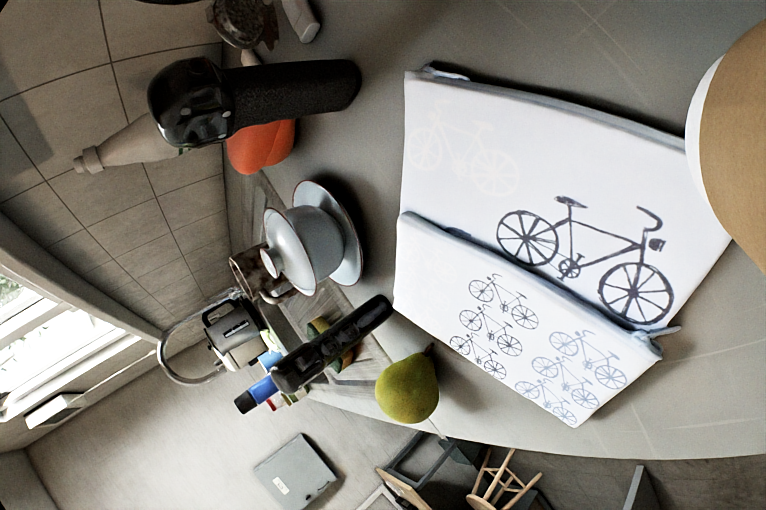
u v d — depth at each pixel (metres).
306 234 0.245
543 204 0.134
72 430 1.050
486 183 0.149
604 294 0.129
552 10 0.093
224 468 1.402
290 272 0.262
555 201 0.128
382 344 0.364
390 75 0.170
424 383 0.266
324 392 0.834
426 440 2.035
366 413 0.606
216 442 1.448
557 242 0.139
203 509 1.237
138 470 1.162
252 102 0.142
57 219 0.323
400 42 0.152
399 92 0.172
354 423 1.869
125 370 1.140
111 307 0.582
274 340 1.115
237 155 0.245
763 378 0.080
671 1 0.061
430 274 0.210
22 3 0.103
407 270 0.225
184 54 0.290
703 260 0.088
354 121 0.213
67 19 0.150
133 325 0.697
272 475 1.442
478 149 0.141
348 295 0.368
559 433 0.204
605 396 0.138
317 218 0.259
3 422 0.536
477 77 0.133
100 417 1.173
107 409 1.213
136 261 0.580
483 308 0.189
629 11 0.074
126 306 0.700
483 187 0.151
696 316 0.102
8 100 0.154
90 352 0.826
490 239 0.169
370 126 0.204
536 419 0.218
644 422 0.142
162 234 0.577
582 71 0.099
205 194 0.575
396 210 0.227
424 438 2.035
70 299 0.396
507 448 1.806
